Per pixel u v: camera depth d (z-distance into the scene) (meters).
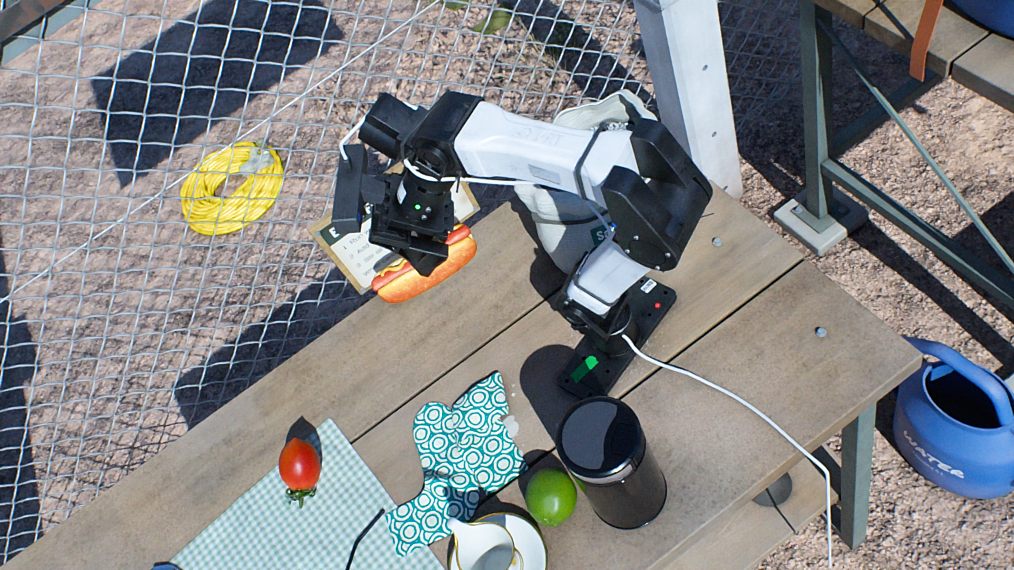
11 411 2.486
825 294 1.147
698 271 1.224
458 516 1.132
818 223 1.980
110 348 2.503
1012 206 1.899
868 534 1.632
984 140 2.007
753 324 1.155
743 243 1.227
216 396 2.288
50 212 2.936
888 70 2.196
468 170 0.929
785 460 1.047
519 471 1.140
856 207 1.978
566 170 0.847
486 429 1.186
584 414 0.962
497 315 1.288
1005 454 1.464
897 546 1.607
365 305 1.375
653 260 0.868
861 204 2.013
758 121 2.234
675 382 1.144
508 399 1.206
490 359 1.250
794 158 2.139
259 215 2.606
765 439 1.068
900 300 1.860
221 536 1.226
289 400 1.320
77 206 2.909
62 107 1.277
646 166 0.854
